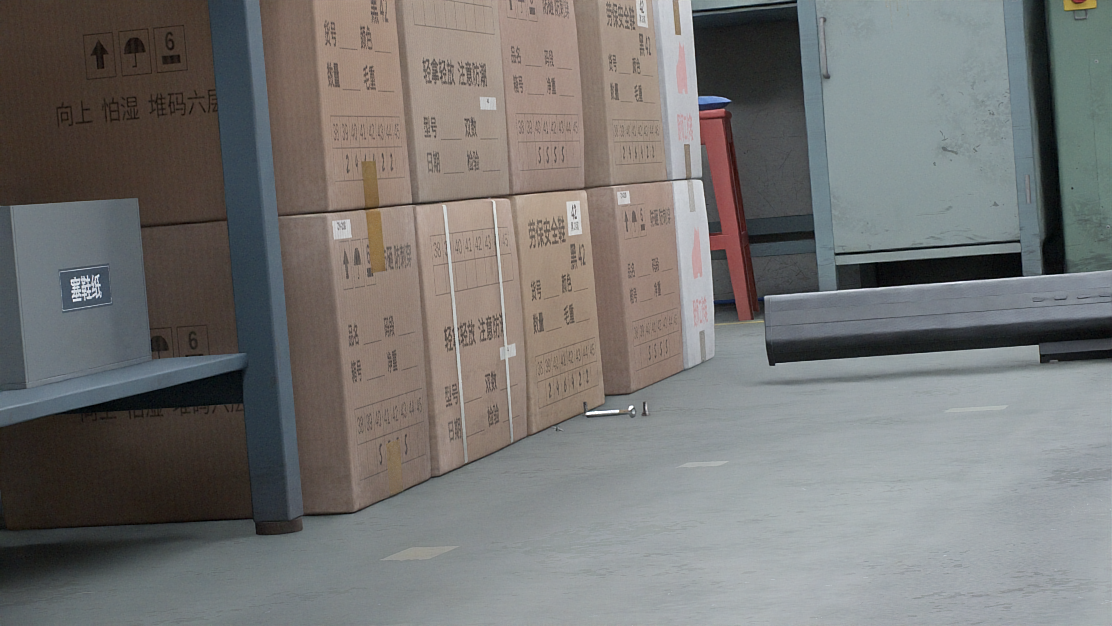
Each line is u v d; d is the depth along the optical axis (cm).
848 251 563.5
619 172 399.0
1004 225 555.0
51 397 218.0
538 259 349.7
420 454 295.5
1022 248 554.1
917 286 393.6
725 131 563.8
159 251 275.9
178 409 276.6
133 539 266.3
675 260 430.6
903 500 248.1
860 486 261.3
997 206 555.1
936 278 628.3
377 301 284.1
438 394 302.4
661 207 422.9
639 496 267.9
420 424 296.1
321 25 272.3
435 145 307.4
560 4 370.0
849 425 322.2
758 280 639.0
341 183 275.5
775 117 635.3
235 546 254.2
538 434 343.3
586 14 392.3
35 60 278.1
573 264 368.4
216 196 274.1
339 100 276.5
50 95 277.9
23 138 279.0
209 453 276.1
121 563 248.5
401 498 283.2
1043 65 600.3
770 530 235.0
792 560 216.1
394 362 288.3
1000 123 553.8
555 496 273.7
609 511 257.7
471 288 317.9
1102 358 390.0
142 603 221.7
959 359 410.4
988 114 554.3
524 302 341.6
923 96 557.4
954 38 555.0
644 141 417.4
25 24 278.1
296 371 273.0
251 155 259.0
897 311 392.0
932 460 278.5
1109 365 377.5
